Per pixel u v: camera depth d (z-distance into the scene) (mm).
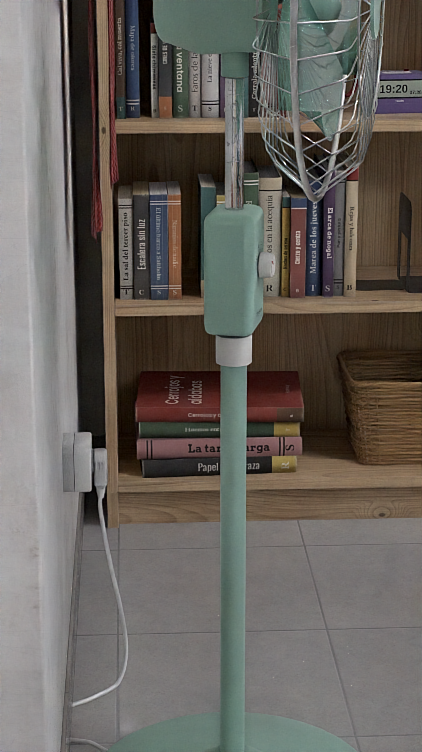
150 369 3113
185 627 2532
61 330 2264
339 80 1614
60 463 2166
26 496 1652
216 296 1841
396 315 3107
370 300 2825
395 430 2937
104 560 2780
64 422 2314
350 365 3093
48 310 1916
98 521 2948
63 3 2522
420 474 2926
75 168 2970
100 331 3106
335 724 2242
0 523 1659
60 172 2315
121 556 2796
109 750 2150
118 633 2512
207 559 2784
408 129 2729
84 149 2999
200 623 2545
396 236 3059
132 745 2153
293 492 2935
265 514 2945
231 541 1955
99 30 2649
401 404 3115
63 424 2280
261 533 2893
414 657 2434
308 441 3097
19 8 1506
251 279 1831
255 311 1855
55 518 2003
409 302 2821
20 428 1629
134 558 2788
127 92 2730
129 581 2697
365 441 2949
